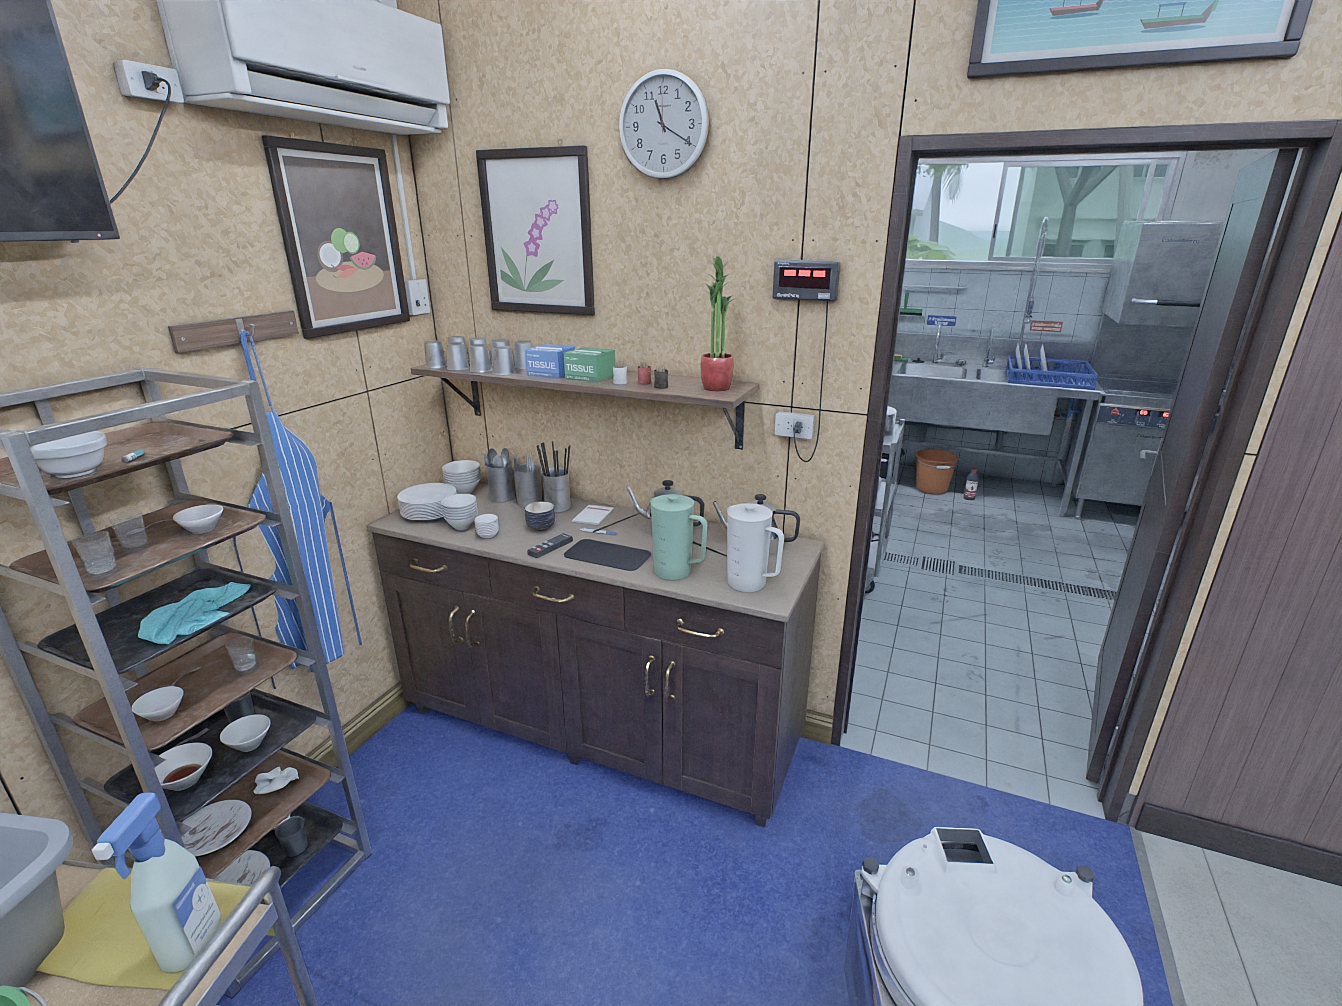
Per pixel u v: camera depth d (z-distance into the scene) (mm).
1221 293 2016
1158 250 3799
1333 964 1800
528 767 2442
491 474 2515
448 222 2394
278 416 2044
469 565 2247
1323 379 1616
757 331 2105
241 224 1848
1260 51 1444
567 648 2209
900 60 1714
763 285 2048
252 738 1803
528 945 1842
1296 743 1928
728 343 2155
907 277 4994
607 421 2434
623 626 2081
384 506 2483
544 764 2456
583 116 2076
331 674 2371
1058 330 4738
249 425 1956
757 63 1841
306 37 1702
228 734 1775
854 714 2712
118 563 1447
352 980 1755
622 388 2082
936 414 4583
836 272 1922
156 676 1723
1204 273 3757
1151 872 2053
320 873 2043
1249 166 2060
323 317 2117
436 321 2569
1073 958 1405
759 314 2084
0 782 1534
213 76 1598
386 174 2242
